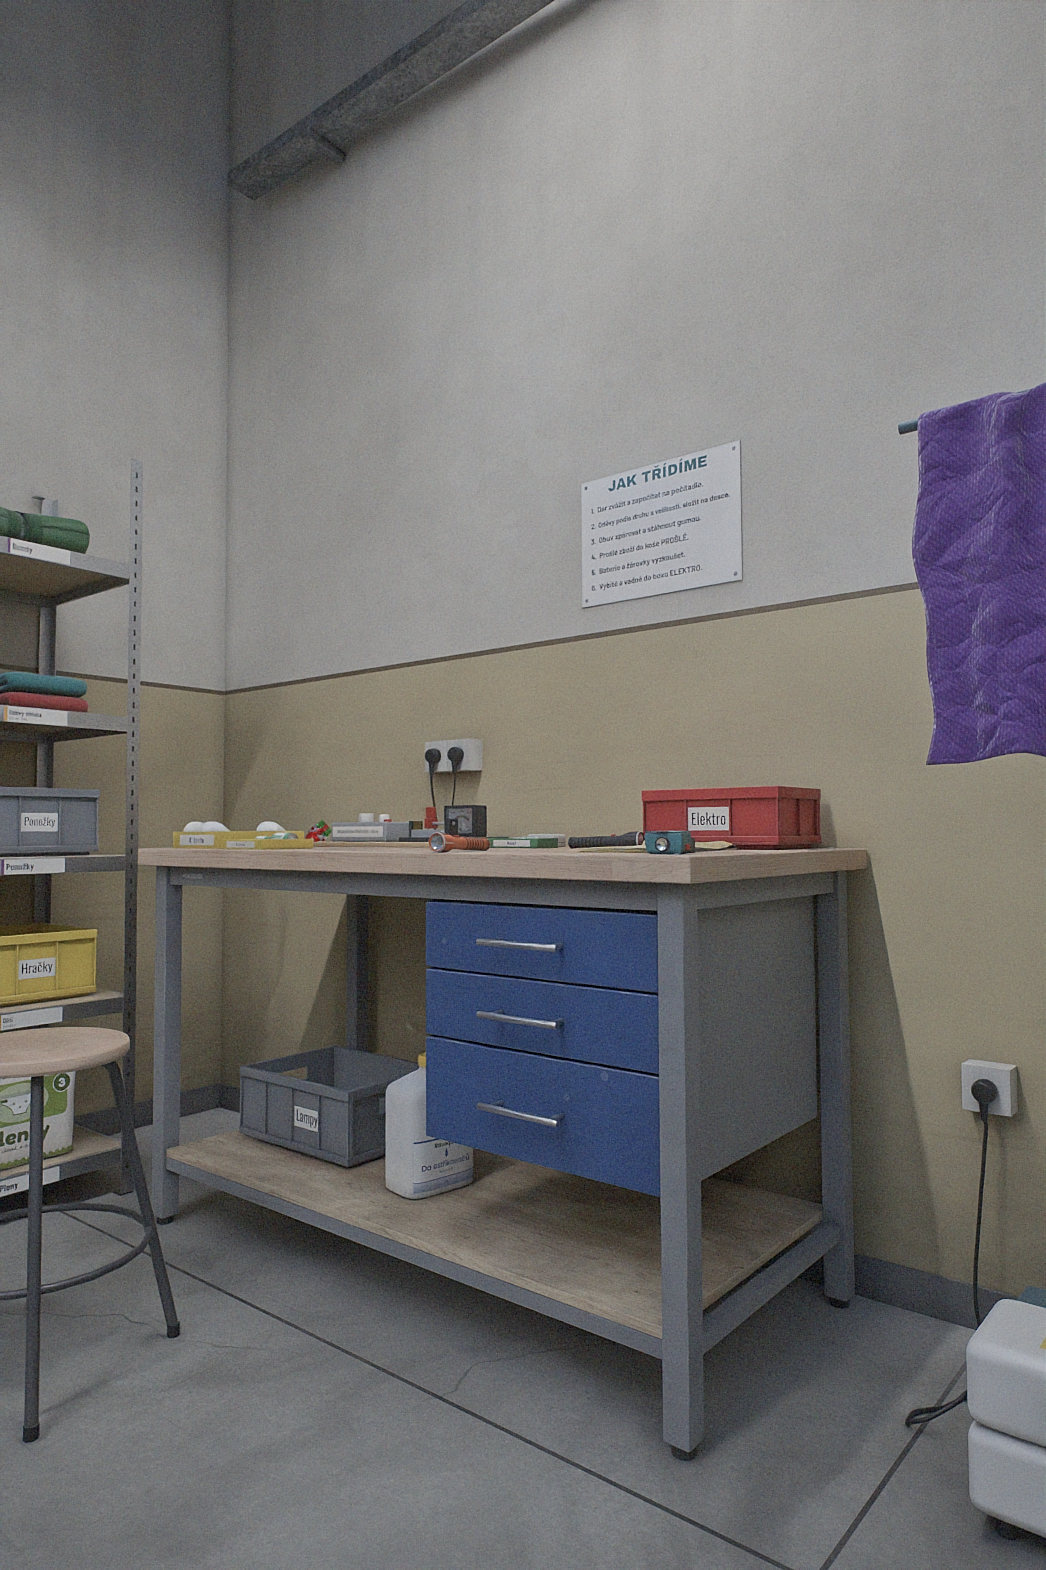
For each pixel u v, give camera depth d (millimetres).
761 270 2180
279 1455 1469
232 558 3401
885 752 1973
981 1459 1286
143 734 3168
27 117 2947
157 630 3218
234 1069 3296
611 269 2435
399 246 2922
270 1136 2349
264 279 3339
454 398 2759
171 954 2365
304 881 2049
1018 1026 1804
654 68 2376
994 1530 1306
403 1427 1537
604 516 2418
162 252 3278
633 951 1542
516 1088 1679
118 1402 1608
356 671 2979
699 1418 1465
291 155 3103
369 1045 2887
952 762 1377
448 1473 1427
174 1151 2317
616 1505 1357
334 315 3100
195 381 3358
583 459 2470
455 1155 2059
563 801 2473
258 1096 2396
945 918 1891
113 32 3169
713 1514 1339
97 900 3033
